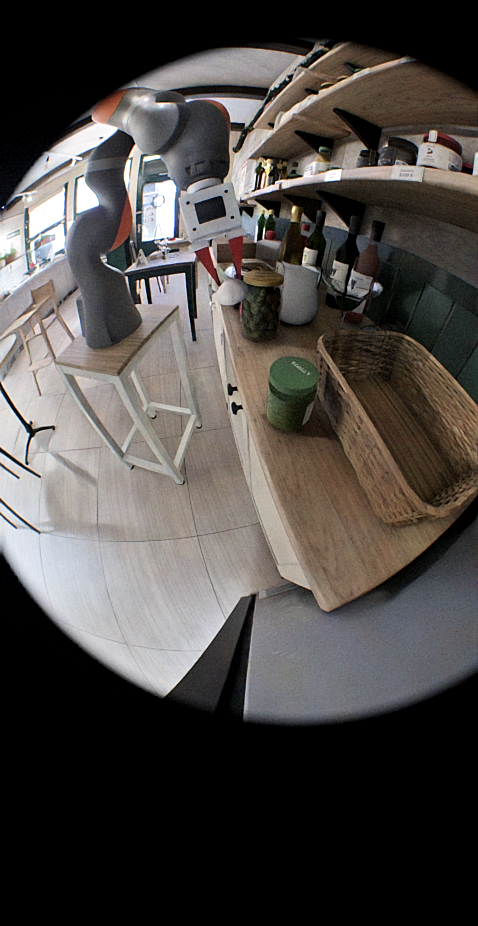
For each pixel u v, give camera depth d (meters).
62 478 0.683
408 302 0.518
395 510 0.188
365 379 0.418
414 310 0.508
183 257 1.471
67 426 0.938
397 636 0.073
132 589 0.458
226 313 0.544
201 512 0.879
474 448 0.257
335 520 0.223
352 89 0.145
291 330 0.522
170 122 0.096
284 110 0.497
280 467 0.267
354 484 0.261
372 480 0.226
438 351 0.461
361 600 0.199
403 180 0.193
